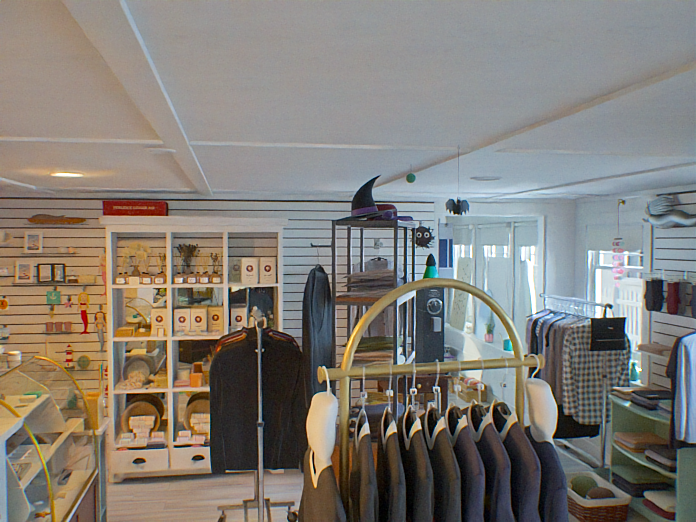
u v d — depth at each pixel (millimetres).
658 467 4288
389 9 1112
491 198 5807
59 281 5300
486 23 1183
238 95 1773
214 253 5565
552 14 1134
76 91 1724
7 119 2122
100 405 4053
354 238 5773
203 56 1397
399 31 1229
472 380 7950
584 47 1328
